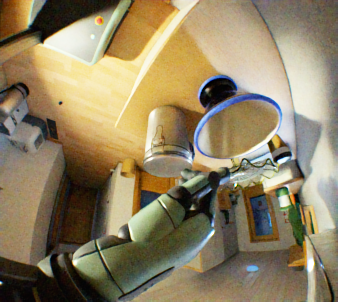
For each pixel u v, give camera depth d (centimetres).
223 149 23.3
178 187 8.9
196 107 27.0
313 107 13.1
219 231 227.8
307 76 9.9
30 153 125.3
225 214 353.5
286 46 9.6
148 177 260.0
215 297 116.9
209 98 19.8
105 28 39.2
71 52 46.2
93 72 80.2
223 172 10.6
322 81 7.2
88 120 129.3
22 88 67.1
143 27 54.6
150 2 39.8
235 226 384.9
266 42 11.8
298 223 86.4
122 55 71.5
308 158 28.6
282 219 264.5
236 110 21.6
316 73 7.5
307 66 8.4
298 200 94.2
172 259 6.1
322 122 12.2
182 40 14.3
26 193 106.7
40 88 79.7
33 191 114.3
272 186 58.9
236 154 22.6
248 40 12.5
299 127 26.0
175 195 8.3
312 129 17.7
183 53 16.3
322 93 8.6
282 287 85.4
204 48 15.2
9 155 101.7
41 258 115.1
